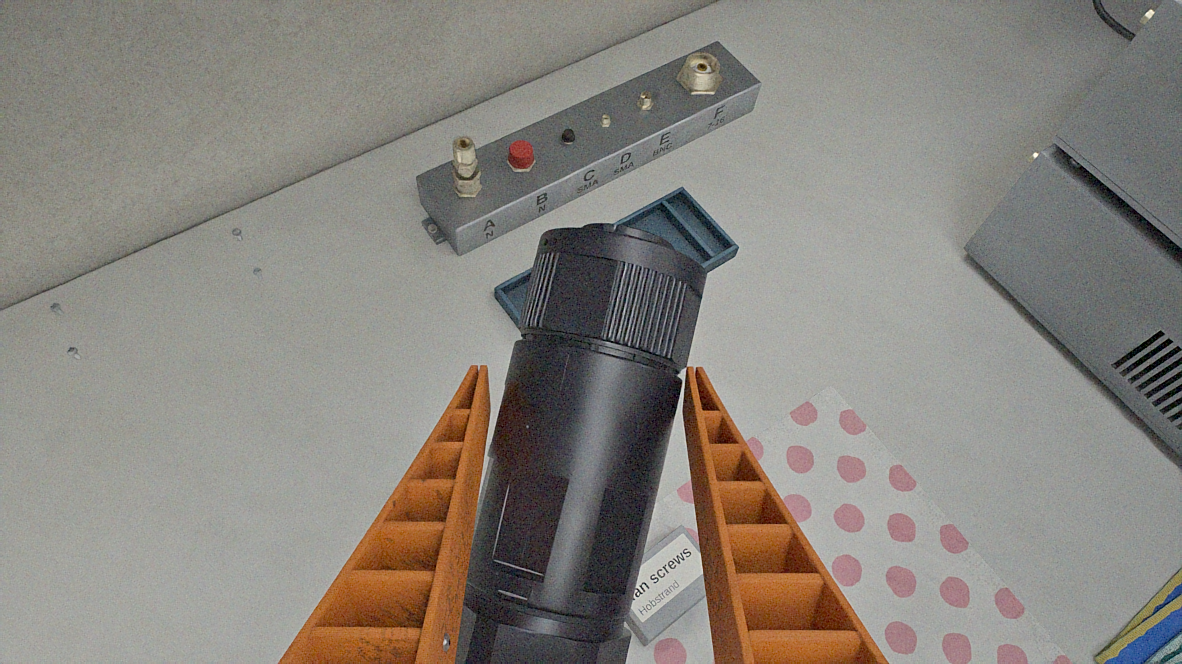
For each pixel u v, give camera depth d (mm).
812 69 750
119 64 491
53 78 474
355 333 584
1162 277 516
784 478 552
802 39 769
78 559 495
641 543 192
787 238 652
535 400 186
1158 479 572
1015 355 614
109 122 516
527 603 178
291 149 622
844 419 577
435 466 173
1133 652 506
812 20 783
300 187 643
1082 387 604
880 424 578
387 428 550
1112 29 809
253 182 625
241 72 544
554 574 178
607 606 183
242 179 616
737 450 170
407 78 635
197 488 521
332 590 135
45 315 573
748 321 612
